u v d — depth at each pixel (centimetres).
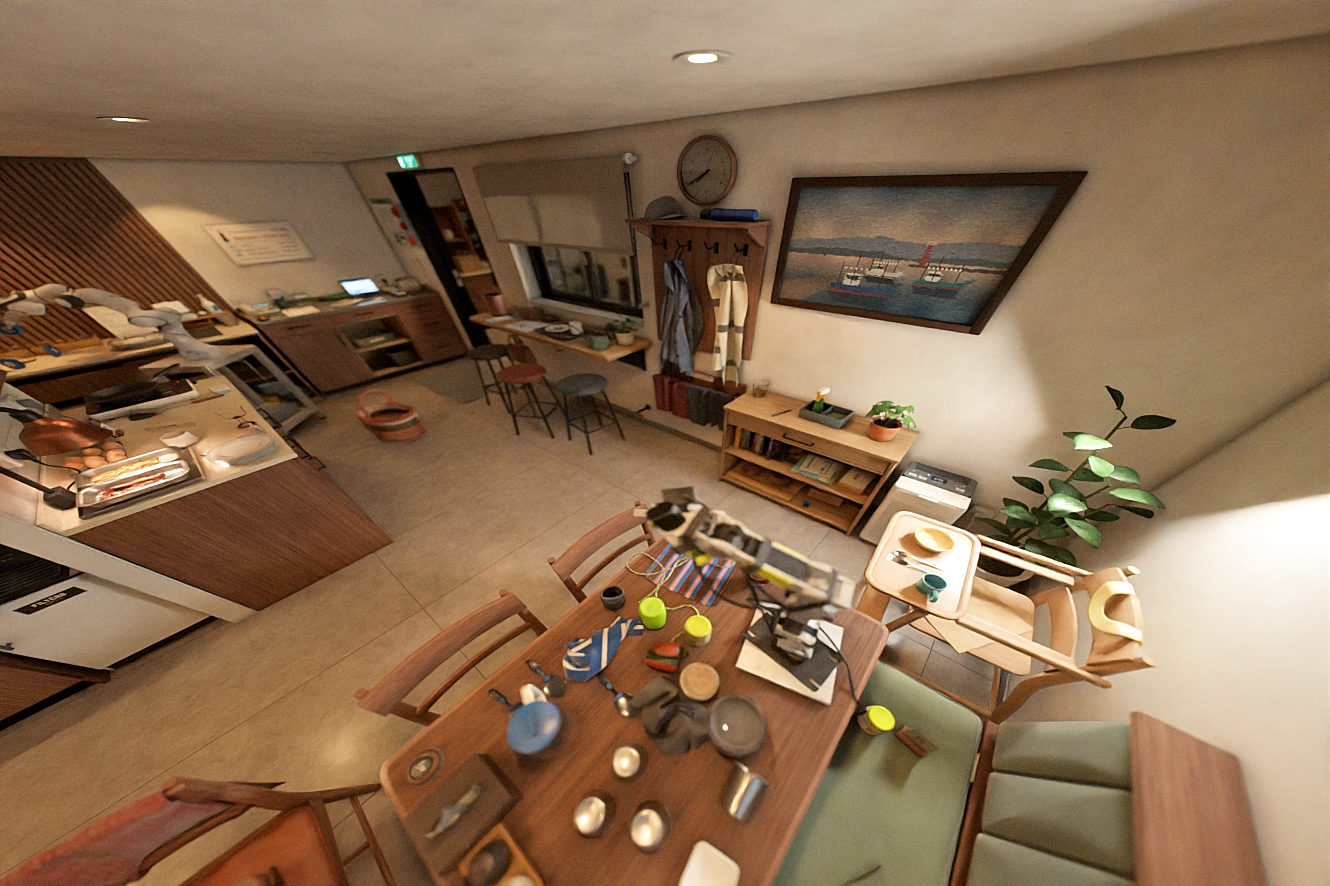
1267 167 85.5
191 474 142.9
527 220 230.1
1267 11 62.1
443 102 113.5
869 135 120.8
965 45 74.8
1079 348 123.8
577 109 128.1
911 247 132.2
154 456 150.6
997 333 134.1
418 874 108.3
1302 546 79.2
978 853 80.8
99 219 259.7
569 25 61.5
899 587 113.0
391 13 56.0
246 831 116.2
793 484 232.6
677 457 271.8
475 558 200.7
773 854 68.5
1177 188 94.0
